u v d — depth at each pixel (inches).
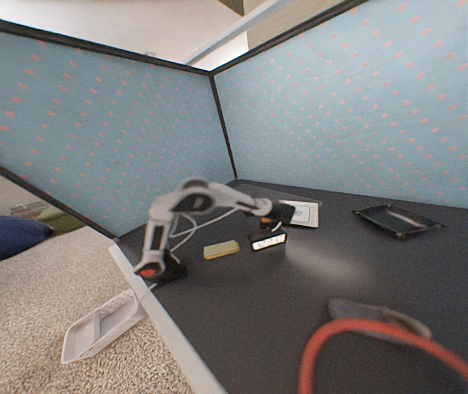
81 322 32.09
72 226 75.11
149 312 13.13
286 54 19.72
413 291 12.04
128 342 30.66
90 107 17.16
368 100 18.46
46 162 16.02
